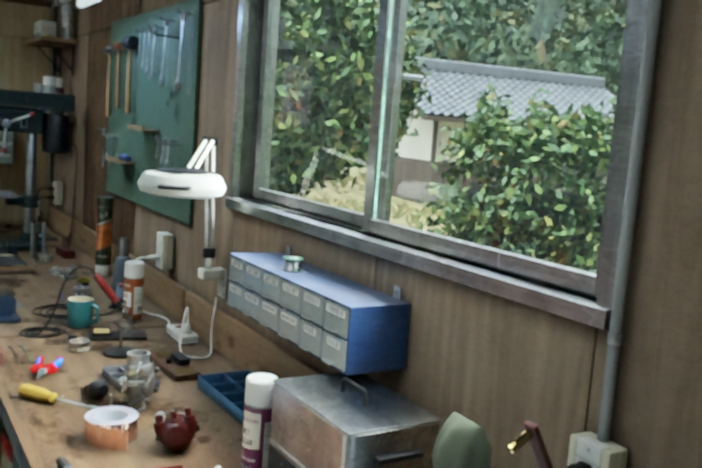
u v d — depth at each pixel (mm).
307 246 1977
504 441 1364
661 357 1094
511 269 1385
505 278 1348
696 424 1049
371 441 1312
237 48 2328
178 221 2806
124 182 3344
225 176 2434
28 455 1618
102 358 2279
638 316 1126
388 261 1667
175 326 2570
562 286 1294
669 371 1083
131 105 3250
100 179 3751
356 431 1301
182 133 2723
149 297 3030
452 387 1485
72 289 3112
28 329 2513
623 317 1129
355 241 1742
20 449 1659
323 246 1907
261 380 1565
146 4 3117
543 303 1256
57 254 3821
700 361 1043
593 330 1196
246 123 2352
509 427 1353
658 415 1099
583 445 1153
